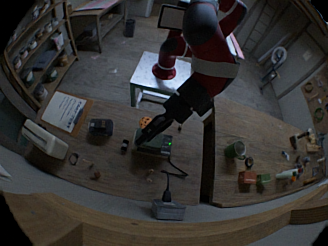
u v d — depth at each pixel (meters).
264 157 0.771
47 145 0.371
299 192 0.603
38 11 0.485
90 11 1.201
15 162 0.230
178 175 0.619
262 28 2.444
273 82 2.909
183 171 0.627
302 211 0.136
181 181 0.610
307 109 1.797
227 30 0.505
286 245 0.077
